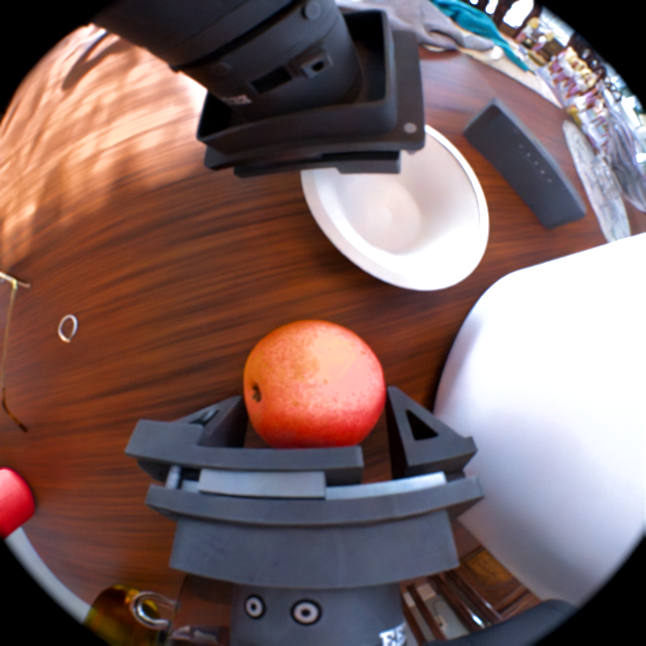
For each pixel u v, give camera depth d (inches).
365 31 2.48
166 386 5.97
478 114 6.93
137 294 5.90
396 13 7.20
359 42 2.75
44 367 5.11
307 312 6.69
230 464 2.71
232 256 6.41
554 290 4.12
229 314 6.35
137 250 5.92
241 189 6.50
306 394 3.82
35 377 4.99
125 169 5.83
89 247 5.60
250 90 2.23
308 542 2.03
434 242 6.26
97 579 4.52
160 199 6.07
